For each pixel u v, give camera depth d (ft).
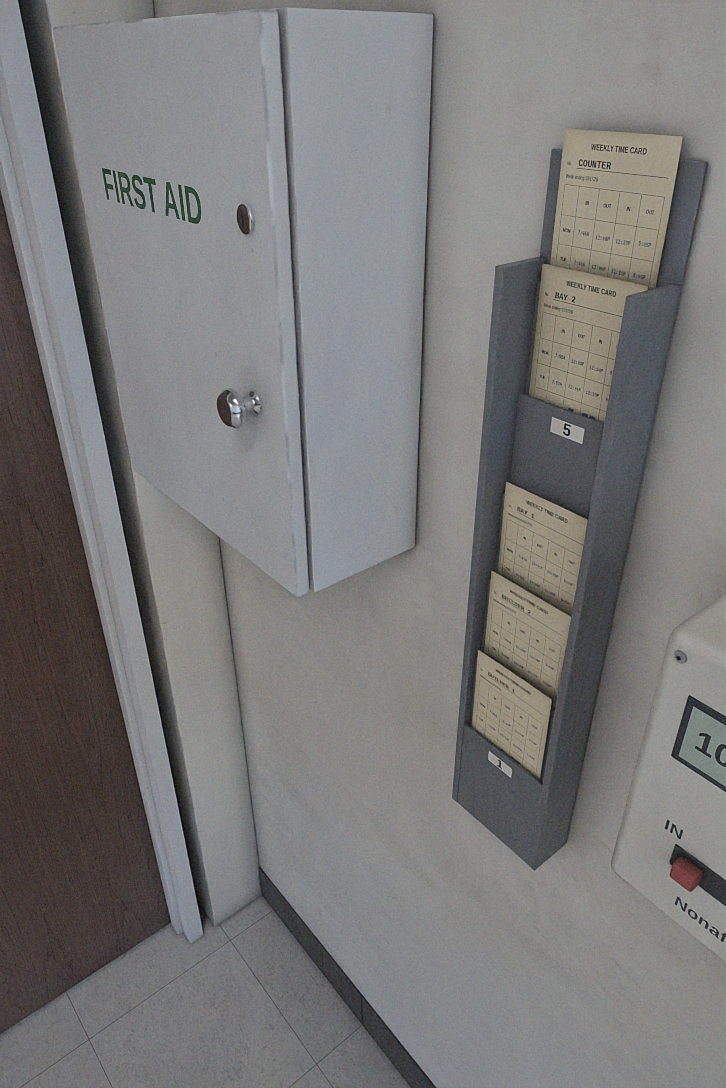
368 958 4.383
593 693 2.197
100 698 4.191
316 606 3.408
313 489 2.250
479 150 1.905
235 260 2.006
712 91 1.449
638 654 2.060
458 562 2.523
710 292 1.580
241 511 2.495
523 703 2.258
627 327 1.563
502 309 1.811
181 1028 4.821
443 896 3.409
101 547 3.639
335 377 2.130
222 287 2.104
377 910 4.043
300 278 1.928
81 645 3.973
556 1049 3.099
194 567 3.964
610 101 1.607
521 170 1.831
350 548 2.456
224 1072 4.611
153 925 5.277
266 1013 4.896
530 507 2.033
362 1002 4.687
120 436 3.465
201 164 1.976
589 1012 2.824
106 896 4.863
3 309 3.084
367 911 4.155
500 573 2.220
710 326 1.605
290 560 2.344
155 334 2.545
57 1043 4.749
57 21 2.626
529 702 2.234
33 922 4.558
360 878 4.074
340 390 2.160
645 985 2.516
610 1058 2.820
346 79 1.786
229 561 3.992
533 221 1.853
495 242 1.963
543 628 2.118
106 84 2.223
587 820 2.460
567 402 1.888
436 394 2.329
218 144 1.885
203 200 2.027
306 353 2.034
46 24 2.635
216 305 2.164
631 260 1.657
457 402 2.270
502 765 2.425
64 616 3.839
